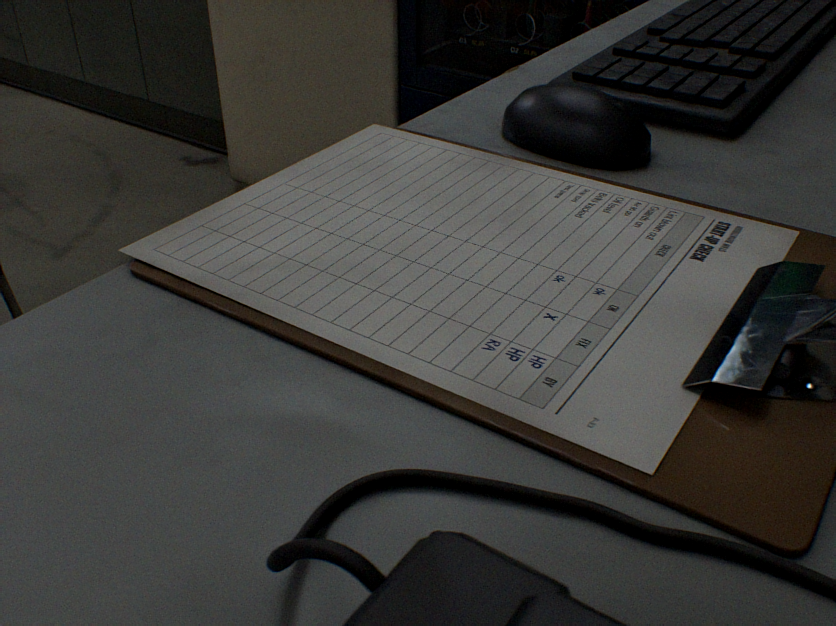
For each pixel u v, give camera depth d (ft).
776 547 0.847
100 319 1.210
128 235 8.197
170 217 8.529
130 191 9.052
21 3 10.670
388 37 6.918
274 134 8.268
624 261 1.335
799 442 0.976
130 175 9.408
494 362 1.105
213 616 0.786
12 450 0.977
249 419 1.025
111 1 9.605
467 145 1.746
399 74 7.084
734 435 0.986
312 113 7.830
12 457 0.967
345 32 7.158
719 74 2.028
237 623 0.780
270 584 0.817
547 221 1.452
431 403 1.050
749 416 1.015
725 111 1.807
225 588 0.813
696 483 0.919
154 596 0.805
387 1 6.760
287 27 7.519
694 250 1.366
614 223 1.447
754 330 1.115
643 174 1.651
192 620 0.783
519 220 1.454
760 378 1.015
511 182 1.587
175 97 9.727
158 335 1.177
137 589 0.812
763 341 1.087
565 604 0.550
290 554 0.667
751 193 1.579
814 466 0.942
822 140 1.807
